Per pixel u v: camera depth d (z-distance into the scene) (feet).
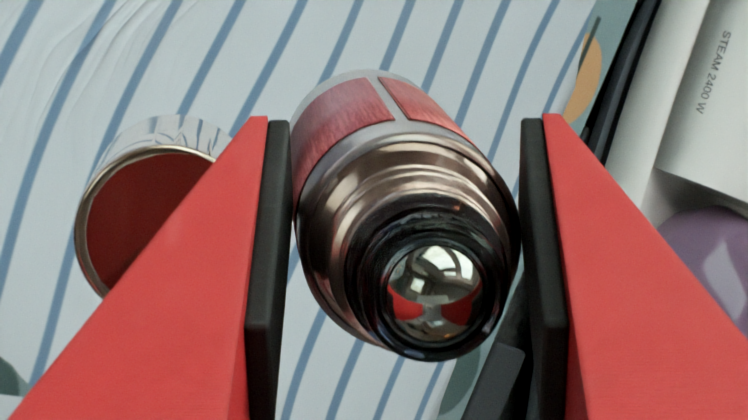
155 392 0.431
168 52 1.933
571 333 0.461
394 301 0.467
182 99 1.964
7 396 1.918
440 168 0.519
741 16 2.504
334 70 2.109
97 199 0.633
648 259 0.479
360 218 0.496
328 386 2.251
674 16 2.541
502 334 2.614
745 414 0.420
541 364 0.475
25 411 0.425
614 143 2.577
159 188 0.634
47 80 1.836
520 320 2.634
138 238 0.636
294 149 0.644
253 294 0.478
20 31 1.797
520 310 2.628
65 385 0.434
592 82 2.451
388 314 0.471
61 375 0.437
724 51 2.510
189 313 0.460
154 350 0.446
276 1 2.018
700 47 2.533
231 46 1.991
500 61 2.304
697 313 0.457
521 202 0.552
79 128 1.880
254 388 0.477
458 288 0.464
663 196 2.590
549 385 0.476
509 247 0.512
